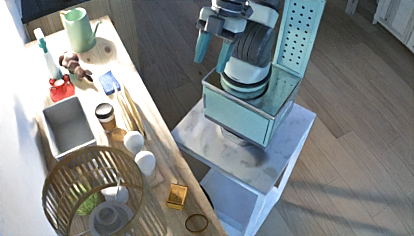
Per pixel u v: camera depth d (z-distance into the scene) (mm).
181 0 3183
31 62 1370
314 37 933
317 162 2078
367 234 1762
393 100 2411
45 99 1236
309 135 2208
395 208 1854
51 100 1233
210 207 979
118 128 1105
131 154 1048
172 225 942
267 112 980
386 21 2836
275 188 1805
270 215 1861
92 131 1023
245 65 981
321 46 2782
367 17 3099
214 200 1656
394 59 2714
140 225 509
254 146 1190
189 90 2450
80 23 1304
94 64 1355
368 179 1992
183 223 947
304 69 1035
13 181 636
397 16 2686
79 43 1364
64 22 1309
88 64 1355
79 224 933
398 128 2242
